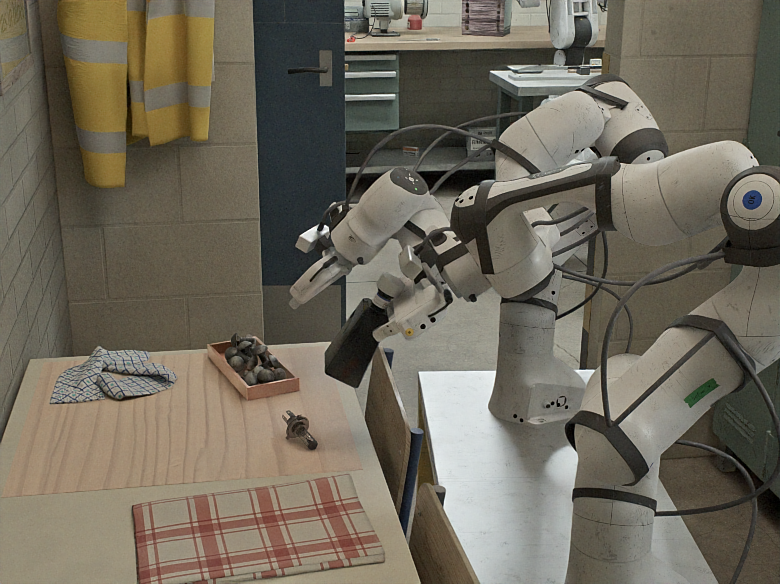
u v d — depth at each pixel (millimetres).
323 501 1577
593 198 1449
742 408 2995
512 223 1529
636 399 1347
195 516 1535
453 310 4474
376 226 1854
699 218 1398
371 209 1844
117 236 2758
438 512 1457
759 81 2815
